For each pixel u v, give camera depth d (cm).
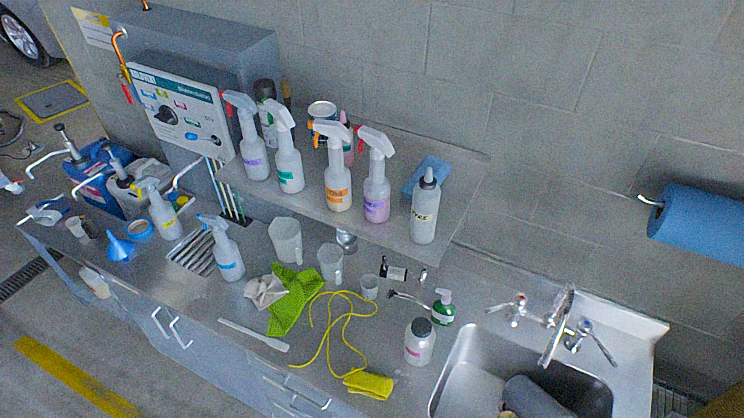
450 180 124.6
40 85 445.5
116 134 233.5
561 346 141.6
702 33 86.2
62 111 409.7
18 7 410.4
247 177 126.0
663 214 99.7
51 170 348.0
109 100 214.0
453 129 128.8
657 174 108.4
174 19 143.3
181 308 152.5
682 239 98.0
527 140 119.6
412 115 132.7
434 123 130.7
